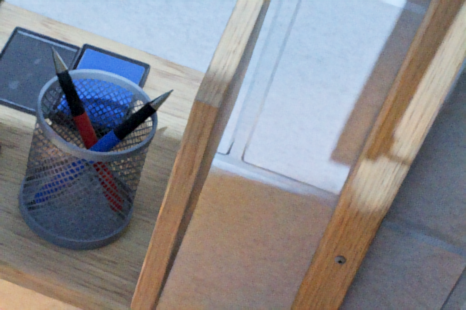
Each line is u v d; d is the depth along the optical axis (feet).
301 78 3.301
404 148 3.187
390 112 3.128
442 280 3.610
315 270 3.563
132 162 2.911
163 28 3.334
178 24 3.311
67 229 2.792
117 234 2.860
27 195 2.912
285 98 3.360
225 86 2.341
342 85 3.275
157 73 3.328
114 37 3.405
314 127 3.394
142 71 3.268
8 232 2.834
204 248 3.826
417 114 3.107
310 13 3.161
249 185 3.602
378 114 3.267
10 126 3.078
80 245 2.821
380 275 3.672
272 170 3.540
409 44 3.132
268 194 3.602
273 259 3.765
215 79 2.350
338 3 3.117
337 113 3.339
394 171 3.245
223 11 3.240
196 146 2.375
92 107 3.131
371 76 3.229
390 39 3.140
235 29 2.471
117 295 2.764
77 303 2.782
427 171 3.374
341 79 3.264
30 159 3.010
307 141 3.433
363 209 3.361
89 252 2.837
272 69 3.332
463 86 3.165
